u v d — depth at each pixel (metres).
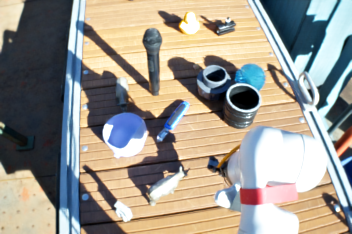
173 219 0.727
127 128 0.855
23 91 1.695
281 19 1.423
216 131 0.876
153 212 0.736
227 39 1.103
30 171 1.414
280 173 0.322
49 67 1.806
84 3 1.209
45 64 1.820
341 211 0.743
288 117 0.913
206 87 0.890
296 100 0.955
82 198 0.748
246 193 0.329
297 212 0.743
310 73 1.556
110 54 1.046
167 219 0.727
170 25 1.137
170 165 0.810
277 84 0.986
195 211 0.743
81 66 1.016
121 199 0.752
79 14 1.184
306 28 1.268
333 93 1.278
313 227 0.718
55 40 1.947
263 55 1.062
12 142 1.500
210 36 1.108
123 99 0.868
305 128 0.890
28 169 1.419
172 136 0.862
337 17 1.233
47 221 1.280
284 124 0.896
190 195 0.764
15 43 1.930
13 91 1.693
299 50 1.386
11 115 1.596
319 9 1.182
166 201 0.755
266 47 1.087
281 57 1.059
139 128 0.777
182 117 0.900
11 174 1.398
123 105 0.869
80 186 0.766
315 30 1.286
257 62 1.041
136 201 0.750
